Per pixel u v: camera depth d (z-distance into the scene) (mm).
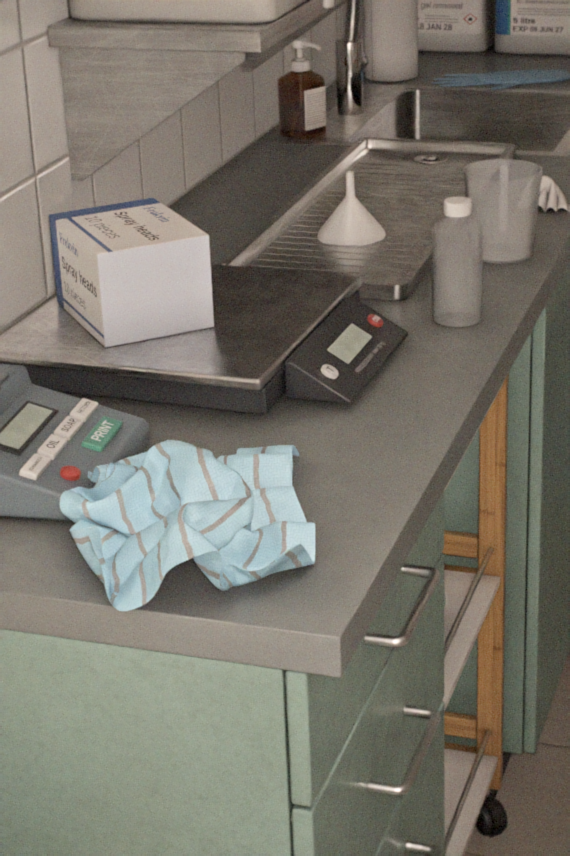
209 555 1314
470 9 3179
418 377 1746
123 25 1928
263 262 2093
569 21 3132
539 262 2068
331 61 3005
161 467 1427
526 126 2920
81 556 1415
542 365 2245
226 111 2529
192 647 1327
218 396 1661
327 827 1408
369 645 1486
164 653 1339
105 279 1691
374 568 1377
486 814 2459
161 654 1340
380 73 3010
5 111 1874
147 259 1702
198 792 1384
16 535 1455
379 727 1550
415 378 1744
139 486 1409
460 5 3182
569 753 2665
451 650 2163
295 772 1346
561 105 2886
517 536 2356
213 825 1393
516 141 2936
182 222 1764
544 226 2201
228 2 1899
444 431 1619
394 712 1602
